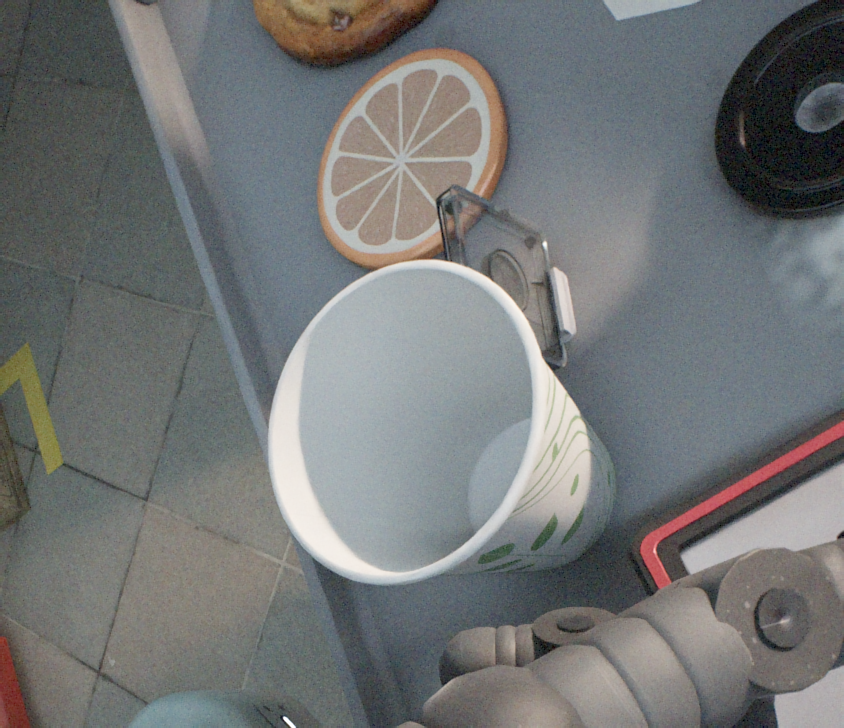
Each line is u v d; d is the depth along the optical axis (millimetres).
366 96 343
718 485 237
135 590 1626
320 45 350
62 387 1719
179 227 1545
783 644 100
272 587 1455
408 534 286
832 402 267
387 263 340
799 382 272
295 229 372
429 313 242
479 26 325
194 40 399
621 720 95
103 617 1674
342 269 360
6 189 1795
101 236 1650
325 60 354
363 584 358
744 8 277
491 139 315
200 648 1543
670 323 292
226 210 391
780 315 274
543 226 314
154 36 407
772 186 264
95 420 1672
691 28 286
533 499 224
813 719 209
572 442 240
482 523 323
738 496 233
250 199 384
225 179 392
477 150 319
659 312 293
